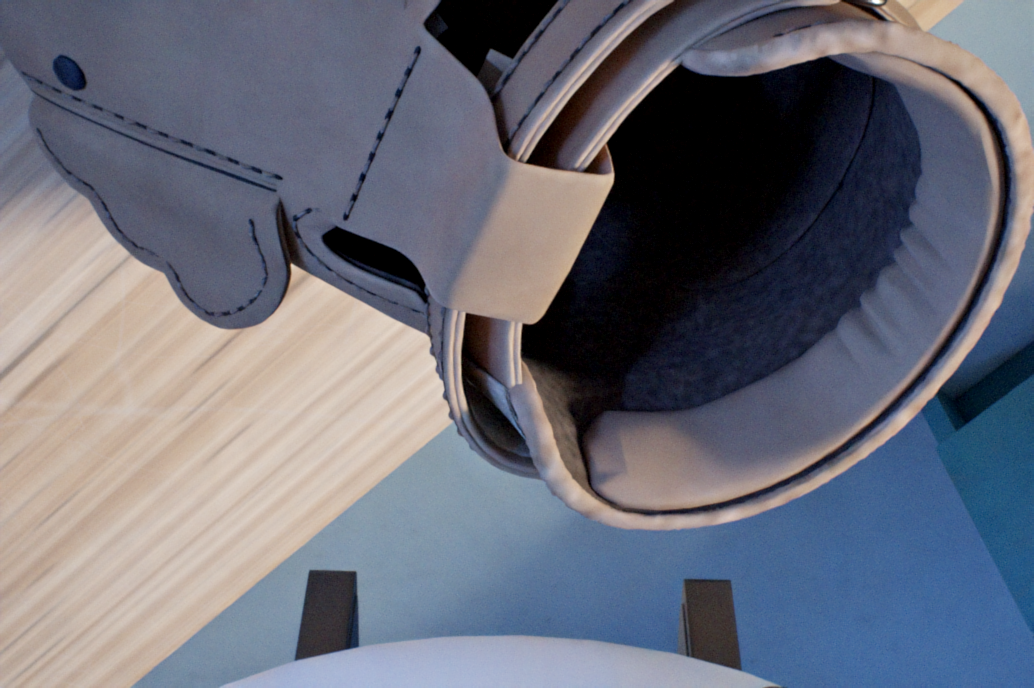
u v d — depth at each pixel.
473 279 0.256
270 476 0.369
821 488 1.820
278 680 0.157
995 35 1.551
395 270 0.304
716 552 1.844
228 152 0.273
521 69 0.253
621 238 0.319
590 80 0.253
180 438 0.360
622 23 0.241
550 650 0.156
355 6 0.258
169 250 0.295
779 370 0.286
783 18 0.244
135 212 0.292
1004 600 1.970
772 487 0.282
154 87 0.273
